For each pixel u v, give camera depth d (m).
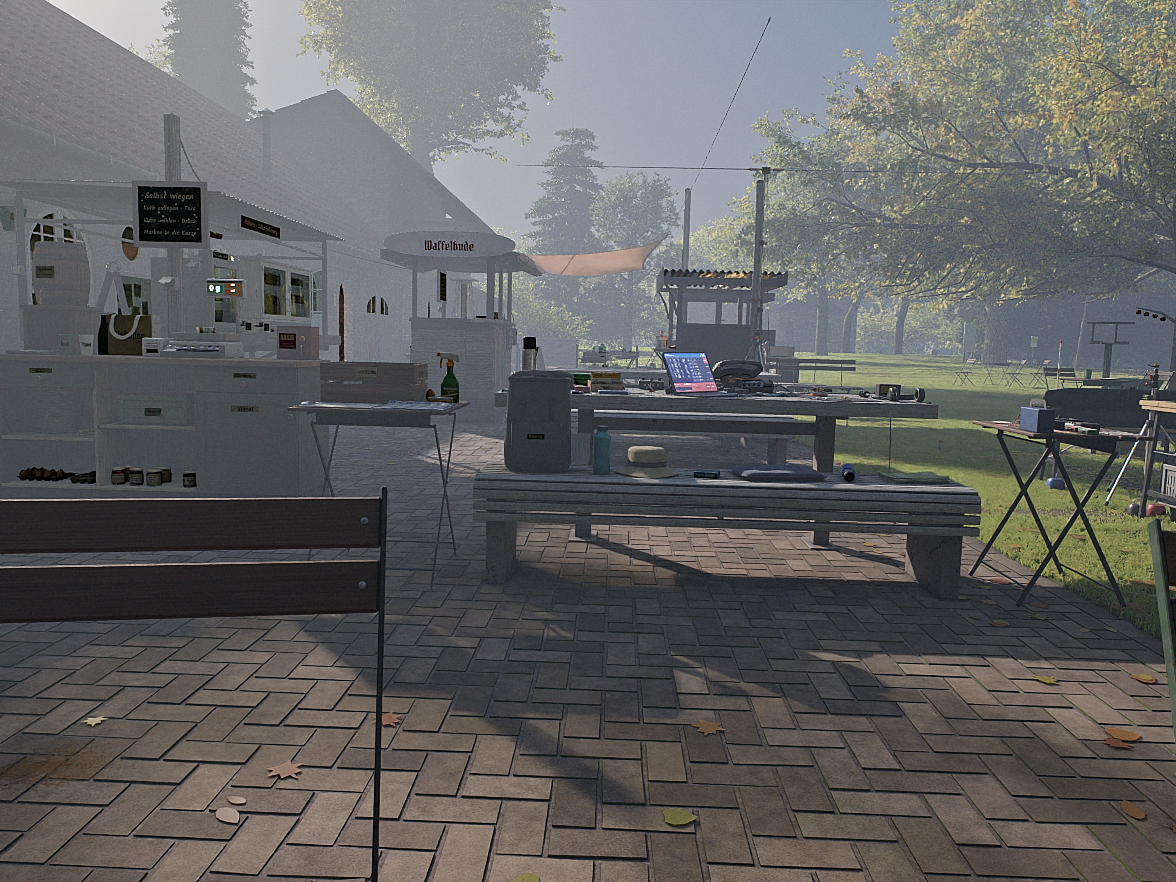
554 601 3.400
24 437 4.981
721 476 3.732
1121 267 23.646
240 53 30.676
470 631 3.017
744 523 3.514
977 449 8.899
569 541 4.422
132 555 3.923
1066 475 3.386
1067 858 1.747
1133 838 1.823
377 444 8.268
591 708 2.402
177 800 1.881
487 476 3.582
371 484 6.001
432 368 10.525
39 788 1.913
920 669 2.759
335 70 35.509
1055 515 5.448
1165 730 2.354
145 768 2.010
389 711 2.355
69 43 12.294
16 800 1.868
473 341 10.473
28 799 1.867
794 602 3.459
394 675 2.614
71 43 12.313
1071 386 26.450
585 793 1.949
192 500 0.893
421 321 10.451
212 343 5.076
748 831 1.819
